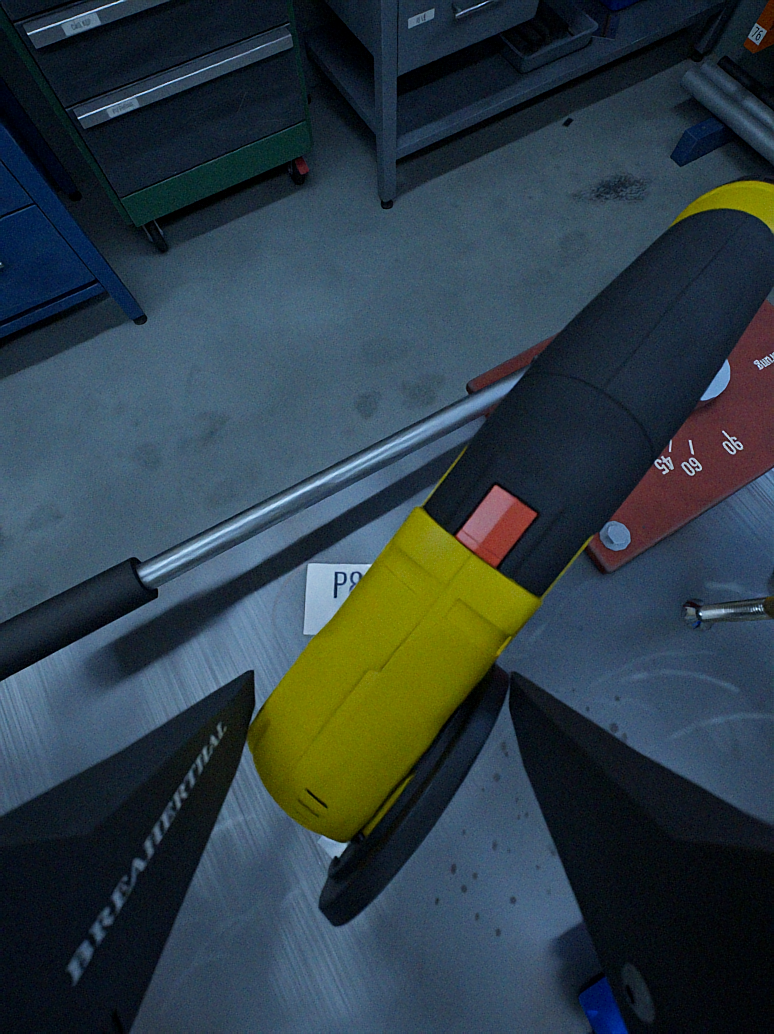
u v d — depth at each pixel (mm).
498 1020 254
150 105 1132
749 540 331
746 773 288
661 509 326
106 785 71
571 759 86
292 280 1457
